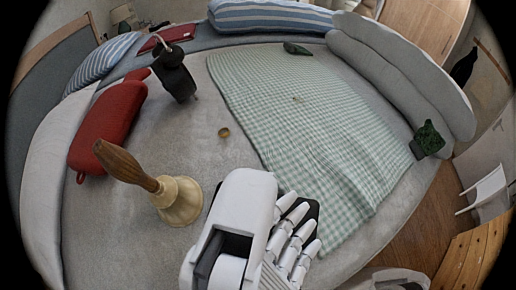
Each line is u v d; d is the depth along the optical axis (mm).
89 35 392
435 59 735
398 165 260
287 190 221
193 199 189
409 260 526
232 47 493
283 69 409
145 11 1069
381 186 229
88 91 266
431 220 662
